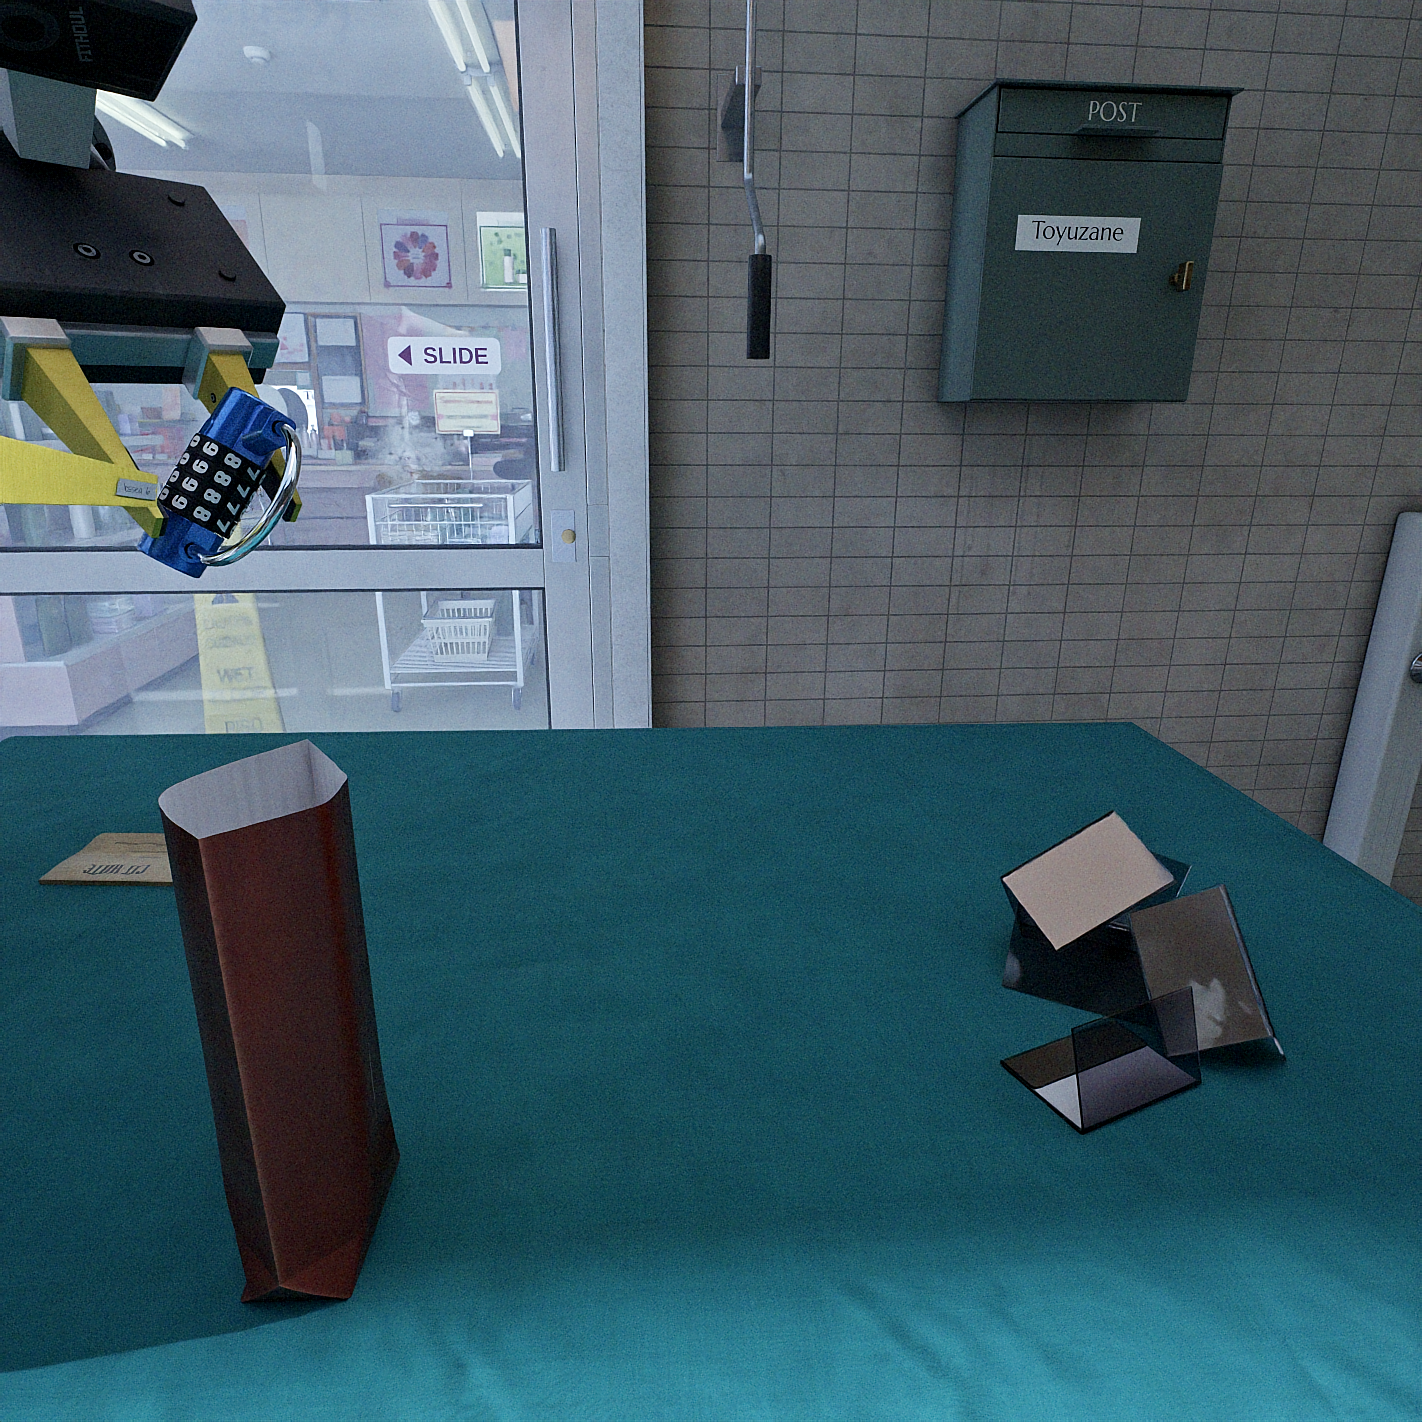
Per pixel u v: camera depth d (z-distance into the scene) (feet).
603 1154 1.481
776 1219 1.363
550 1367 1.150
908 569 4.604
